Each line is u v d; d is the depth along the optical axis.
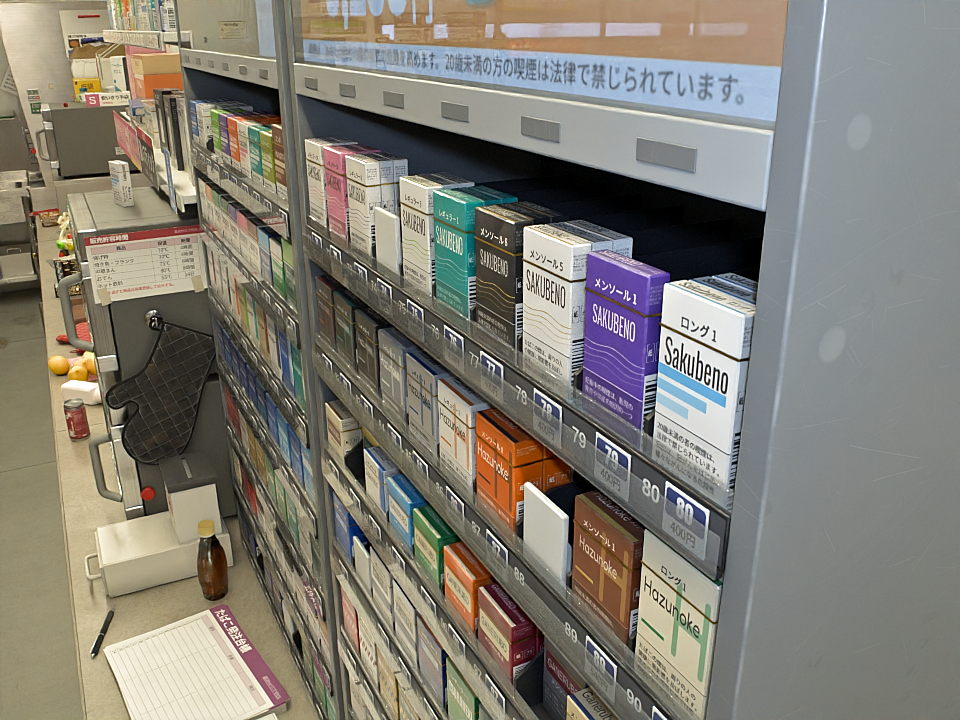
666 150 0.362
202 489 1.662
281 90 0.897
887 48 0.297
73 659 2.601
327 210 0.845
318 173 0.840
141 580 1.657
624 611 0.467
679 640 0.424
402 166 0.731
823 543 0.376
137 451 1.704
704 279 0.391
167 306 1.678
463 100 0.525
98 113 4.176
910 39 0.301
